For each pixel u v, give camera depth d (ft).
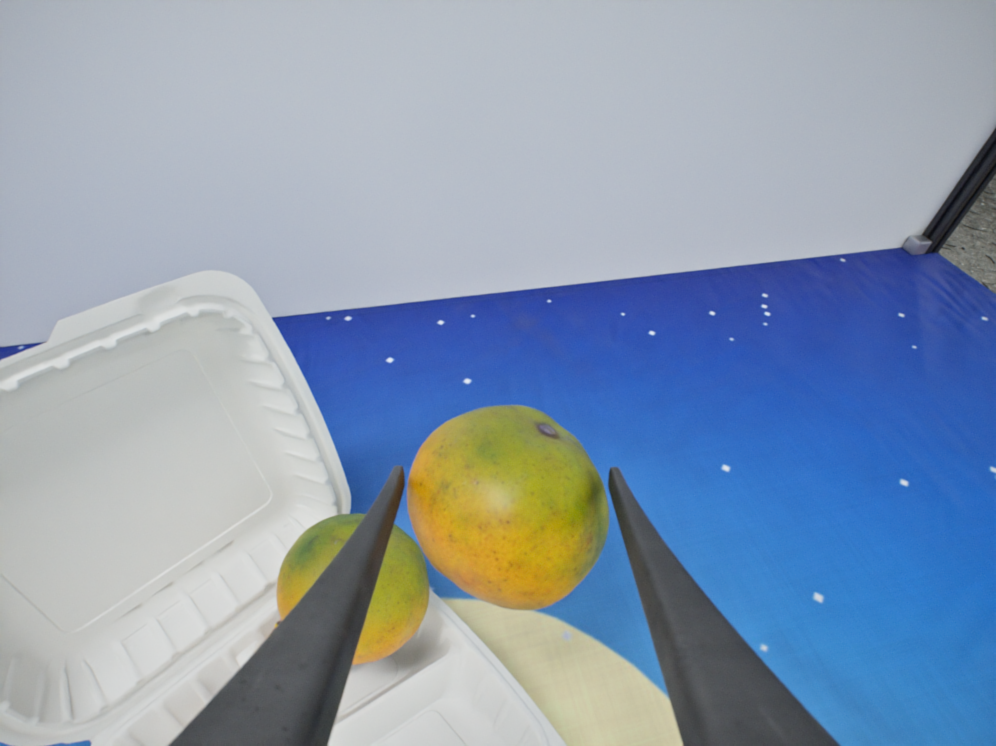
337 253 1.689
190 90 1.297
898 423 1.622
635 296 1.983
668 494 1.408
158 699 0.941
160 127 1.336
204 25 1.218
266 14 1.231
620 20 1.419
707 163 1.788
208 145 1.389
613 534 1.321
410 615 0.920
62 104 1.258
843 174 1.960
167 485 0.957
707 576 1.261
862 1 1.541
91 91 1.253
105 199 1.420
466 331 1.801
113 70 1.236
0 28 1.143
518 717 0.967
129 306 0.762
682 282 2.058
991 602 1.257
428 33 1.333
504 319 1.854
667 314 1.920
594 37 1.432
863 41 1.625
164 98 1.296
